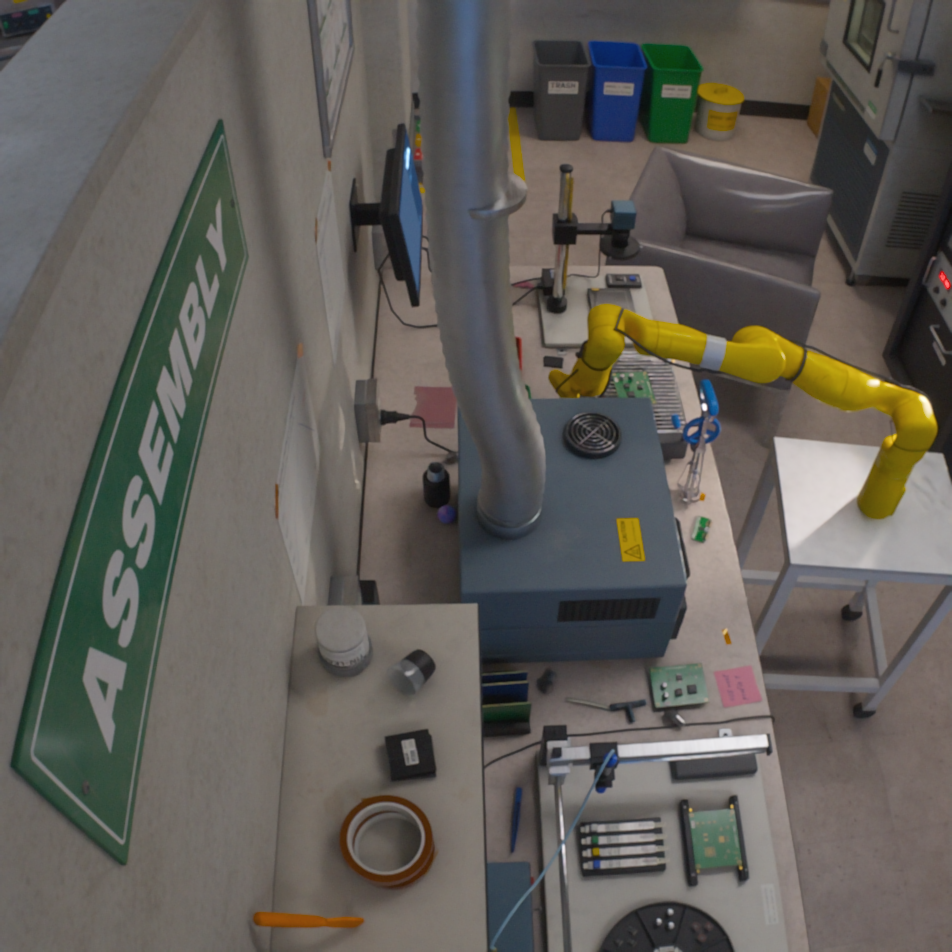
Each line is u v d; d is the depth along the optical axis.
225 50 0.761
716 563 1.776
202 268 0.711
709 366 1.692
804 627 2.704
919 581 1.935
